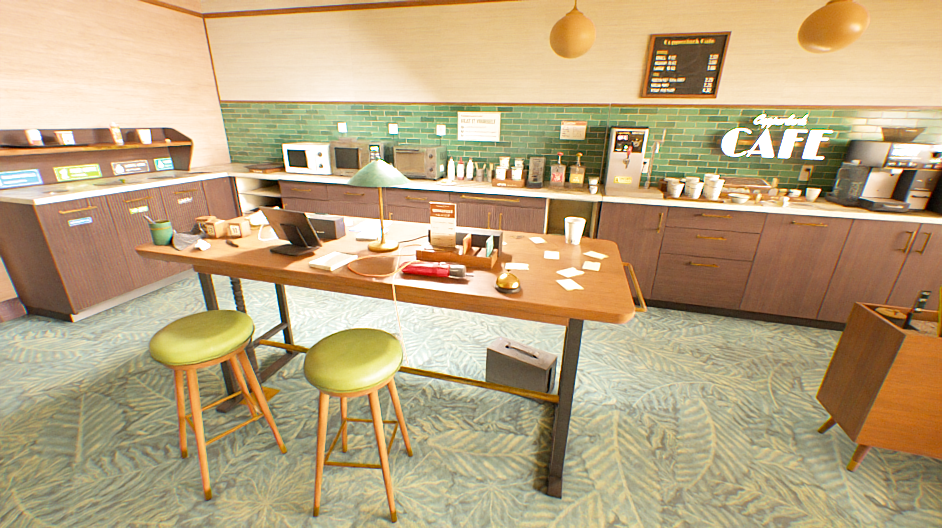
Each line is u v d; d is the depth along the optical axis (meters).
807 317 2.830
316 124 4.004
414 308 3.088
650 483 1.626
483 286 1.305
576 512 1.499
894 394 1.529
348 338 1.419
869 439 1.613
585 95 3.261
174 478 1.606
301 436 1.830
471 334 2.729
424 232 1.913
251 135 4.258
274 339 2.620
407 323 2.859
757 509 1.525
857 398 1.642
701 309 3.088
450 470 1.668
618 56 3.104
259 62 3.953
